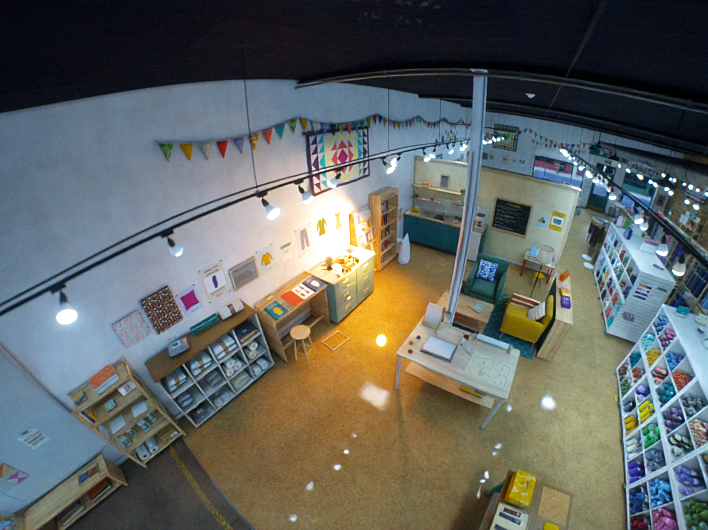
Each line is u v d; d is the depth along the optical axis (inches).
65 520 55.15
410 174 283.08
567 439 103.32
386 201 237.69
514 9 32.52
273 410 134.57
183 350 107.50
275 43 58.57
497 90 148.45
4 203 43.51
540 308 159.27
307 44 63.65
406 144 257.20
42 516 48.67
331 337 186.48
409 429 124.75
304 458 110.73
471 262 269.55
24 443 51.08
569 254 280.24
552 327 143.27
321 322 199.92
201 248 117.30
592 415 111.16
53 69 29.81
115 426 81.78
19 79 26.99
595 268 235.72
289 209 159.50
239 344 132.88
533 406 126.02
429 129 293.71
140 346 97.75
